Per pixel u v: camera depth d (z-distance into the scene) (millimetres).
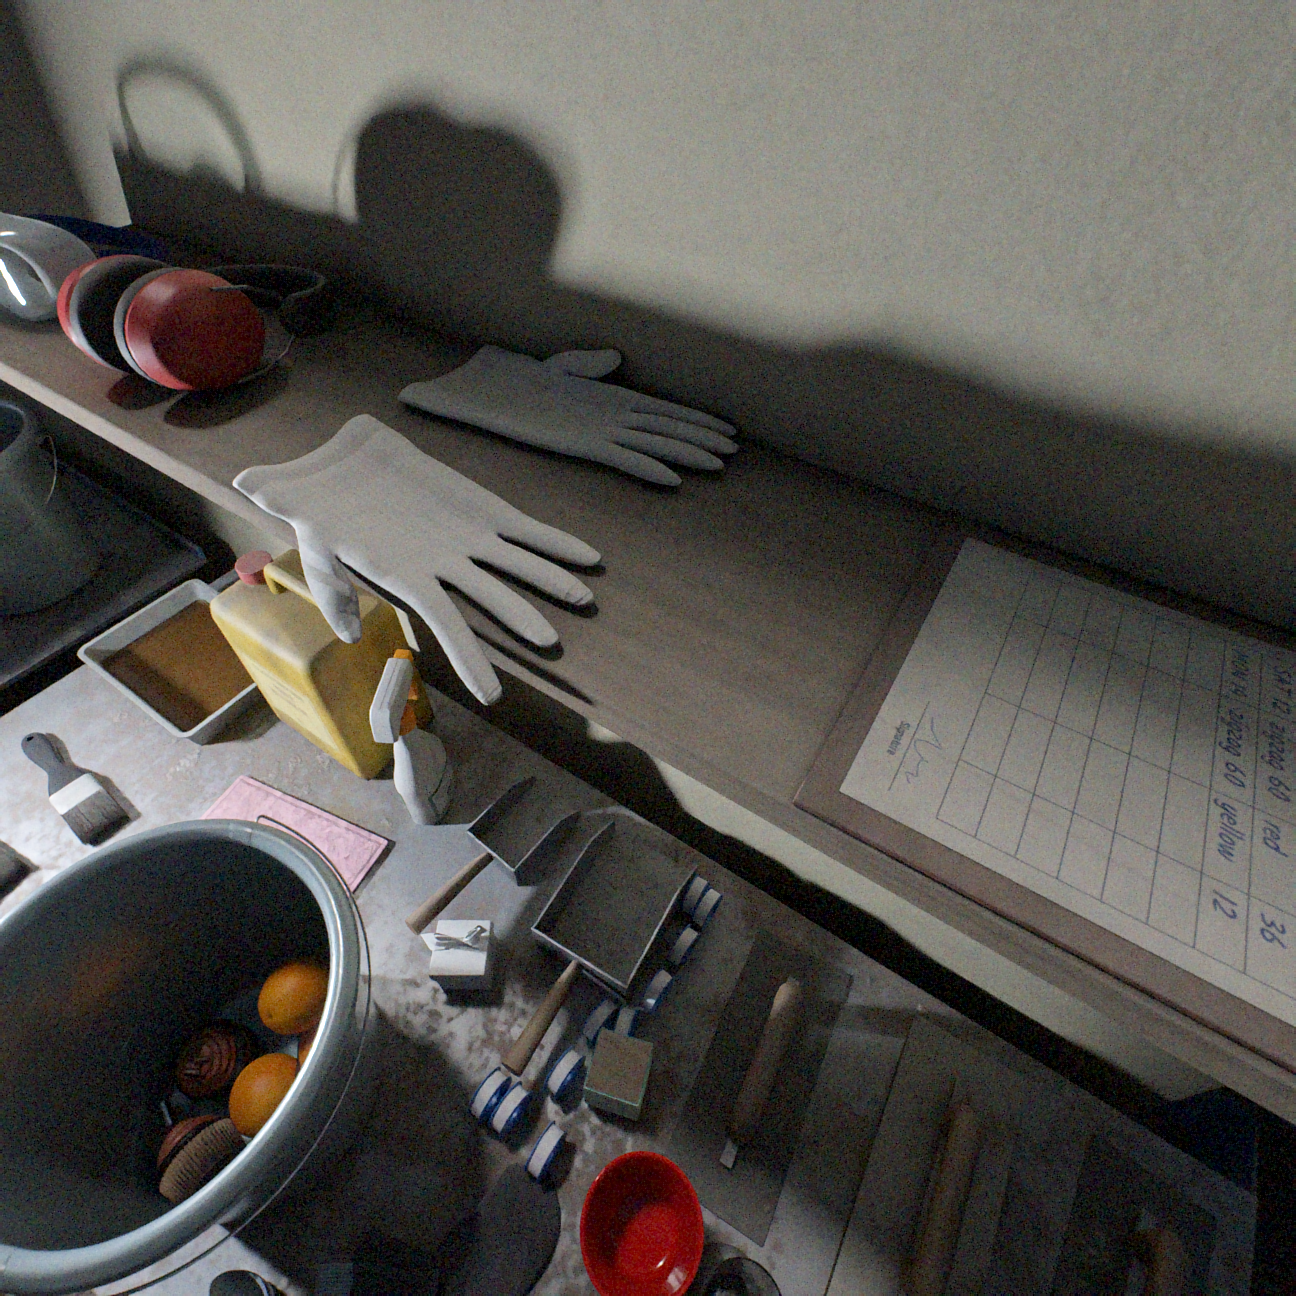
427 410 500
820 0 315
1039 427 375
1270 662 348
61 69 674
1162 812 293
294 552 850
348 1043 549
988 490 413
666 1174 581
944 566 396
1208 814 292
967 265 347
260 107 555
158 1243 399
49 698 991
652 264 446
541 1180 624
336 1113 559
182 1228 404
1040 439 379
